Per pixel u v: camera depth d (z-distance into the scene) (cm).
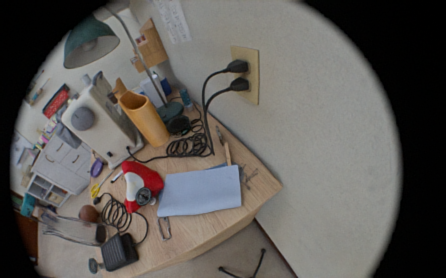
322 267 28.5
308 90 12.7
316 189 21.5
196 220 30.8
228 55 21.1
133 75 137.2
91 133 31.0
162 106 54.9
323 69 8.8
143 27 42.2
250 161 35.0
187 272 85.8
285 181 31.5
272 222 58.8
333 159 14.7
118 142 38.9
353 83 6.5
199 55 29.2
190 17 18.6
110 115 32.3
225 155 37.6
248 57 17.0
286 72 13.9
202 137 42.2
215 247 91.6
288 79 14.4
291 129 20.4
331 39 5.3
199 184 34.6
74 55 13.2
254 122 29.8
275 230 60.6
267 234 80.6
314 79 10.8
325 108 12.0
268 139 28.8
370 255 9.6
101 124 31.3
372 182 9.0
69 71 79.7
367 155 8.8
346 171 13.1
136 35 68.9
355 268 13.5
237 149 37.6
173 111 50.3
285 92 16.6
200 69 34.6
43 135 74.7
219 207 29.6
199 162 38.4
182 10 17.7
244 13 10.5
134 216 34.8
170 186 36.5
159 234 30.9
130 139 41.4
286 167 28.1
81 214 31.3
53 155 94.8
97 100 26.6
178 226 31.0
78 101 22.8
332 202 18.2
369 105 6.1
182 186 35.7
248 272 77.3
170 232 30.7
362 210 11.5
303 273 48.4
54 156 96.4
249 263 80.5
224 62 23.7
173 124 44.9
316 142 16.6
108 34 11.8
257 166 33.8
